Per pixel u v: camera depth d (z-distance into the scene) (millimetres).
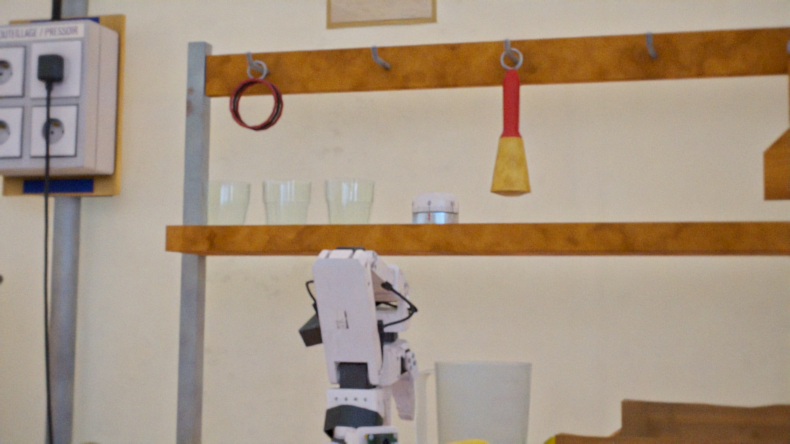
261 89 1789
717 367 1732
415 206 1646
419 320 1854
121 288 2001
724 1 1774
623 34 1649
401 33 1904
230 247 1661
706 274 1747
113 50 1939
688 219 1760
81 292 2022
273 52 1789
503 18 1861
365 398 1258
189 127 1814
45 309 1818
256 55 1796
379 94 1905
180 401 1779
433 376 1839
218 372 1939
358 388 1262
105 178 1943
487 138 1850
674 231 1499
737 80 1759
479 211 1843
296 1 1958
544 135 1827
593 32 1820
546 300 1803
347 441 1206
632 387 1759
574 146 1812
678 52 1626
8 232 2073
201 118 1810
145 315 1984
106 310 2006
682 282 1754
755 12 1761
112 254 2011
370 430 1185
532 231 1548
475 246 1567
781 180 1539
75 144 1858
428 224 1587
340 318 1240
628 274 1775
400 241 1595
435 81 1716
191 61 1823
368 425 1242
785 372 1707
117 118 1946
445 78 1713
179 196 1985
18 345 2050
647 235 1508
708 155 1761
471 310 1832
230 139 1967
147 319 1983
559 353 1791
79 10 2001
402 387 1417
